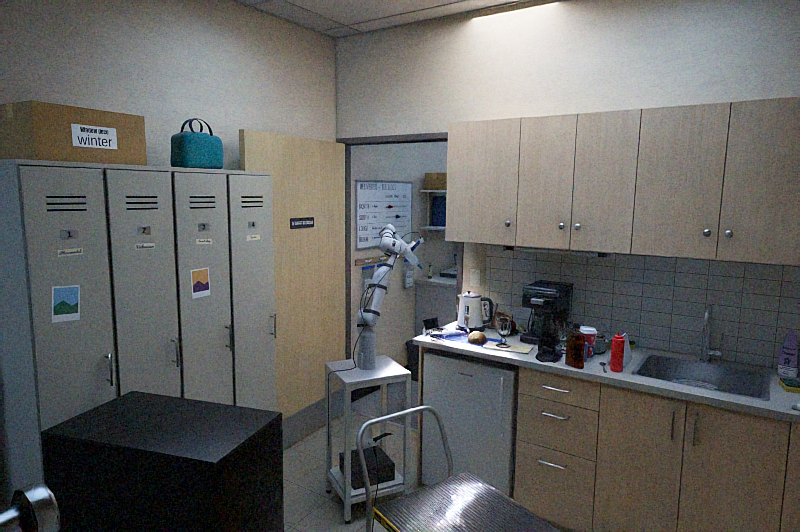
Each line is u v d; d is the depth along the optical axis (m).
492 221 3.038
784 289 2.567
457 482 2.080
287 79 3.570
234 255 2.758
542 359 2.675
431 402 3.068
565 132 2.758
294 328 3.610
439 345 2.954
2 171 2.019
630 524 2.502
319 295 3.823
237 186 2.736
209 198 2.606
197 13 2.989
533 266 3.248
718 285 2.716
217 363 2.730
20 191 1.970
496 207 3.015
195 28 2.986
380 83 3.739
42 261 2.032
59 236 2.072
